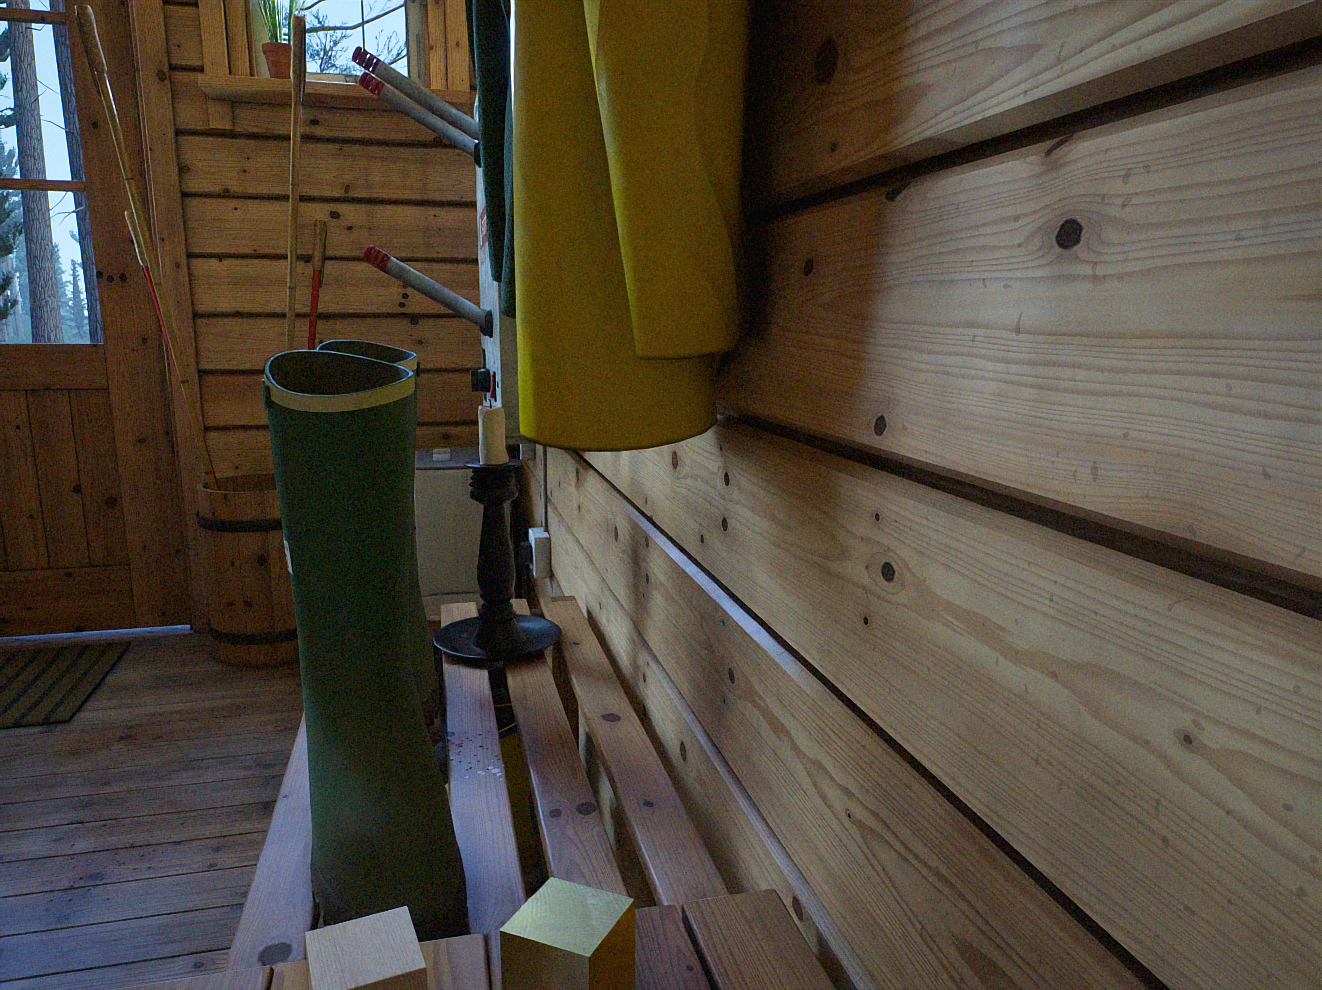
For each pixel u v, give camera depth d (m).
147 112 2.077
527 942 0.442
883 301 0.435
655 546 0.912
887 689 0.448
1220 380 0.252
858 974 0.504
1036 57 0.322
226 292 2.203
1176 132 0.263
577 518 1.407
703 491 0.741
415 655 0.924
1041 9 0.318
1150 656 0.281
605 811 1.273
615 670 1.154
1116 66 0.285
